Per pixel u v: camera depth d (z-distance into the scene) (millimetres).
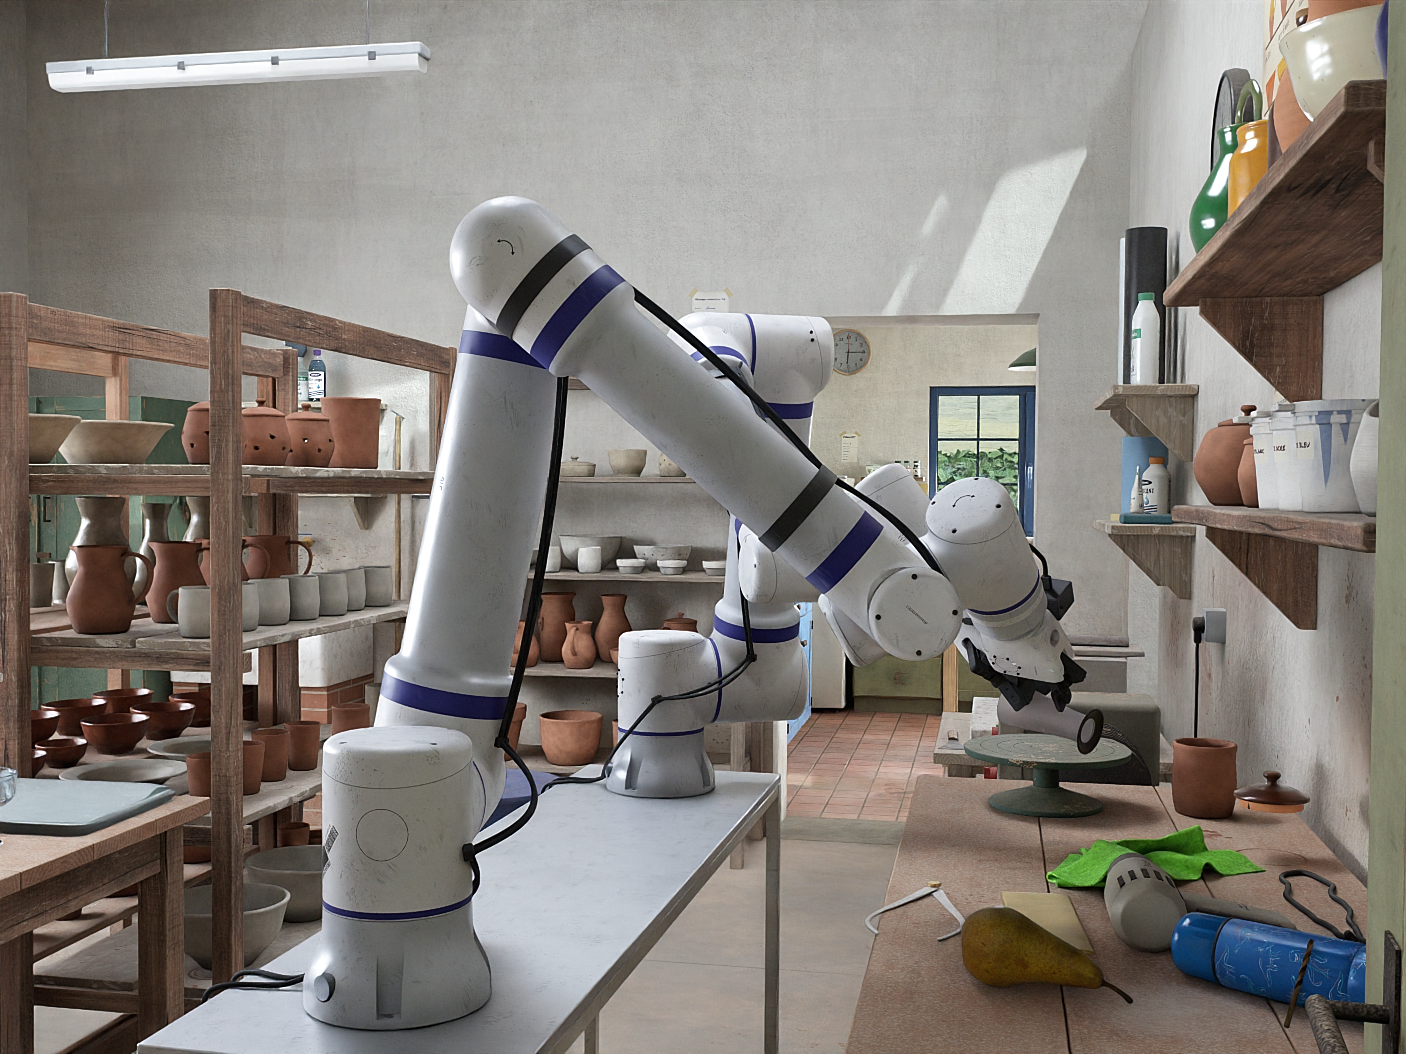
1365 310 1971
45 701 5838
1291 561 2241
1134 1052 1278
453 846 1555
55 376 6444
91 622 2963
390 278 6124
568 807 2561
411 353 3654
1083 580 5617
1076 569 5621
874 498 2053
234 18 6222
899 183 5702
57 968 3013
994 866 1905
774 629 2671
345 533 6202
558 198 5972
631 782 2674
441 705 1688
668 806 2574
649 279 5909
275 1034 1493
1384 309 1060
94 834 2467
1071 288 5590
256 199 6230
